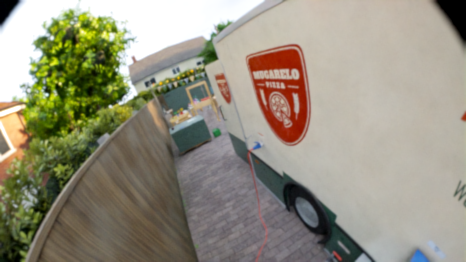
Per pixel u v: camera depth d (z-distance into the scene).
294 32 0.608
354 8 0.252
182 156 4.570
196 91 9.748
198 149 4.585
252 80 1.318
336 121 0.738
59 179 1.208
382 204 0.616
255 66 1.143
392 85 0.334
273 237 1.894
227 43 1.274
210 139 4.689
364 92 0.482
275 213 2.168
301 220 1.857
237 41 1.118
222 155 3.871
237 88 1.691
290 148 1.355
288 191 1.953
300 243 1.700
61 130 3.083
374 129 0.525
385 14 0.165
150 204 1.473
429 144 0.270
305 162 1.235
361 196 0.770
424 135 0.282
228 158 3.679
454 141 0.149
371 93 0.450
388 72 0.320
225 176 3.190
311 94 0.807
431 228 0.299
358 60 0.414
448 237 0.189
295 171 1.460
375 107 0.467
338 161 0.866
